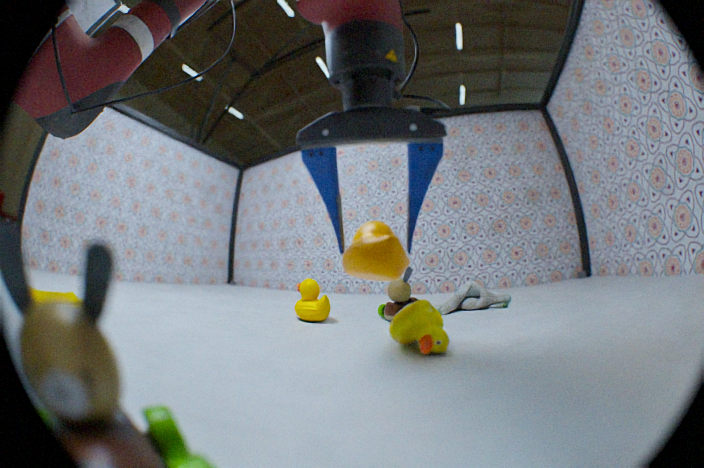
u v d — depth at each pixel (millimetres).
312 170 218
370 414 113
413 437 85
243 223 1254
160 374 108
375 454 73
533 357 150
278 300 677
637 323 101
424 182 209
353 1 126
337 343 273
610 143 354
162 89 184
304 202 1097
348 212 992
